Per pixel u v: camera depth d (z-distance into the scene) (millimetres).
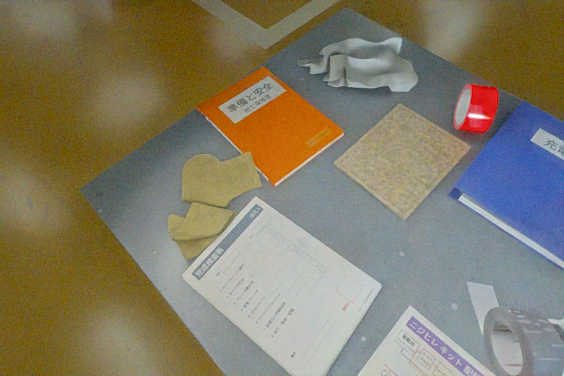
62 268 1450
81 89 1980
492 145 756
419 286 649
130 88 1971
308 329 605
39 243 1510
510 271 657
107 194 772
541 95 1841
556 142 762
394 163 783
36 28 2276
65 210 1588
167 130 859
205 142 836
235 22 2239
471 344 597
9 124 1863
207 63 2054
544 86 1872
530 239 659
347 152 802
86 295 1390
